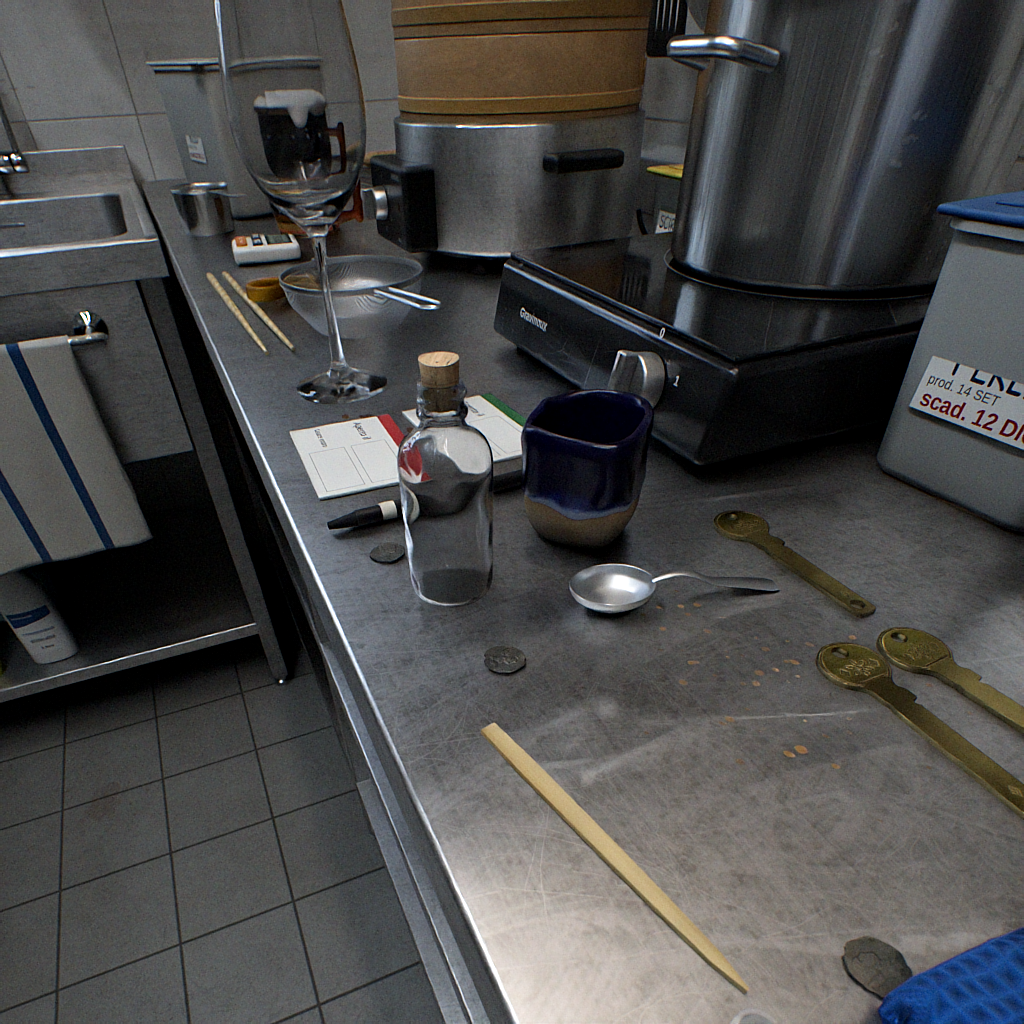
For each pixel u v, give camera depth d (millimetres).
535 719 248
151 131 1301
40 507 1027
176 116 1010
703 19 717
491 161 645
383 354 547
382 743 254
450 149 651
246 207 990
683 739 239
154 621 1446
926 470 352
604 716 249
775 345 345
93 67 1216
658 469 389
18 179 1247
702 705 251
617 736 241
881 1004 165
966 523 338
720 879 199
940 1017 154
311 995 1062
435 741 242
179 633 1414
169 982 1083
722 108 386
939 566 312
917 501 355
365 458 405
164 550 1652
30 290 908
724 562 319
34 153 1233
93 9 1171
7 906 1188
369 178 1162
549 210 672
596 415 324
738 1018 159
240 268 778
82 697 1571
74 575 1583
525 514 356
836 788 222
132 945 1130
